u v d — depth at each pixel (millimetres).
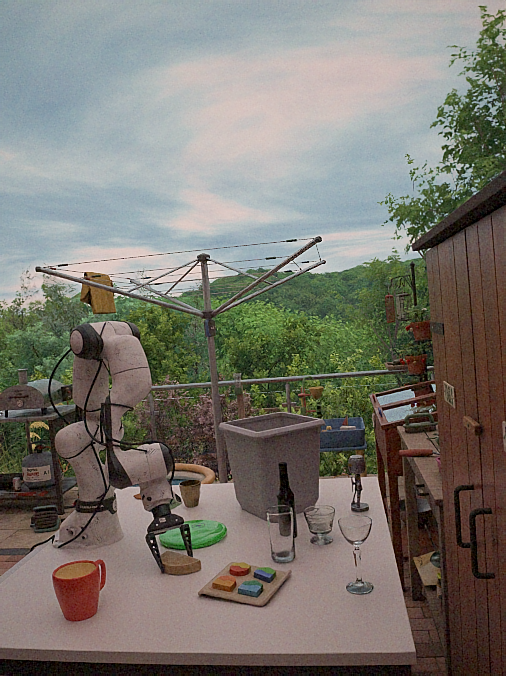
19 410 5068
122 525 1970
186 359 22051
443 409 1557
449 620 1688
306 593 1383
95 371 1777
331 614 1274
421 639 2474
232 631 1240
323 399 8903
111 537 1811
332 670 1139
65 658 1214
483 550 1183
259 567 1518
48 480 4790
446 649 1792
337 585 1409
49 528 4250
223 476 3528
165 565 1557
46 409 4990
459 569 1479
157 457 1602
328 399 8041
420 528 3260
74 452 1732
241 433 1895
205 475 4726
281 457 1883
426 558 2651
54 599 1453
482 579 1215
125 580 1536
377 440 3608
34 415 4687
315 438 1946
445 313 1426
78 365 1776
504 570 1029
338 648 1140
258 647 1169
